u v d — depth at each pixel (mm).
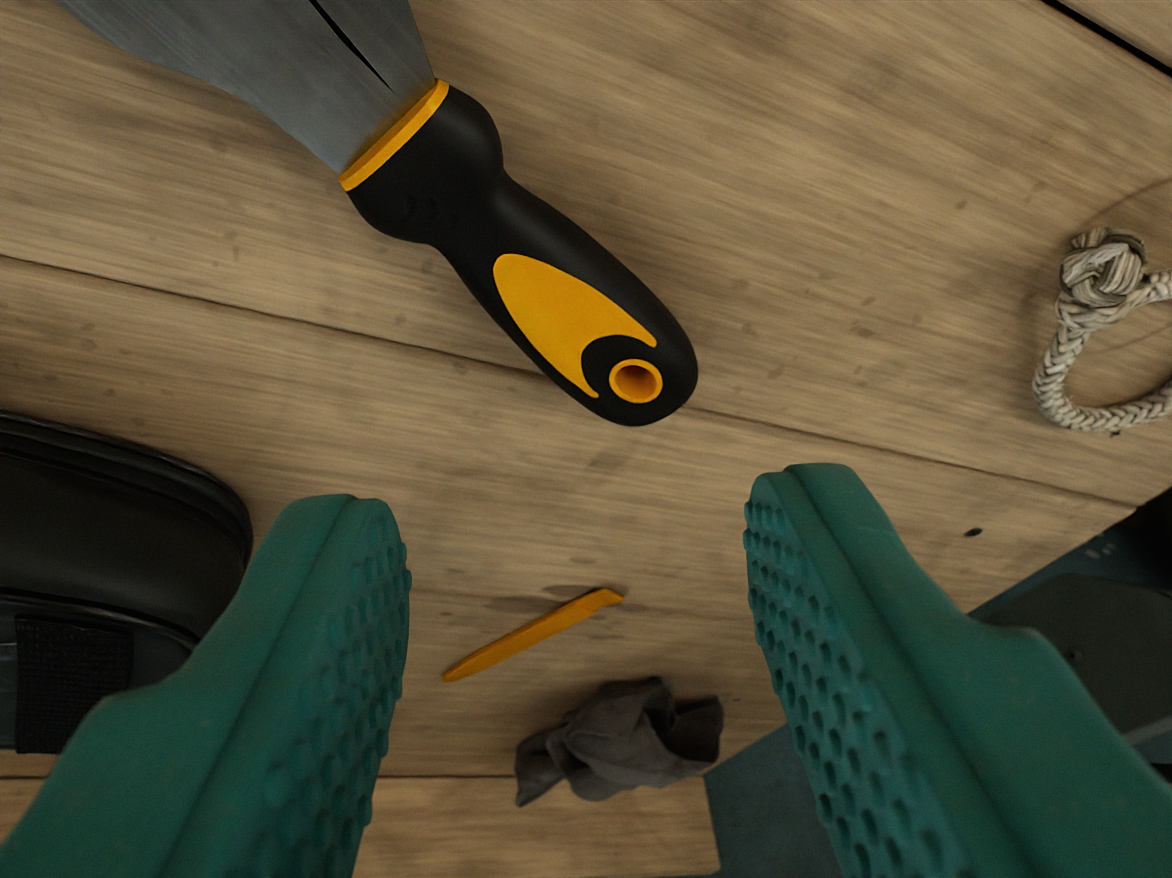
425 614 370
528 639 396
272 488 279
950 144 198
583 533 329
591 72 172
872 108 188
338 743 69
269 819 54
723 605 403
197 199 185
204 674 60
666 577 370
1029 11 173
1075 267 218
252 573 74
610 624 404
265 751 54
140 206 185
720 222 209
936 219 217
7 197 179
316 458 268
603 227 206
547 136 183
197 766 52
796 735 79
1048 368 259
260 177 183
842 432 293
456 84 171
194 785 51
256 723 56
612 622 403
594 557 347
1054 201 217
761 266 223
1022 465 328
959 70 183
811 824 712
